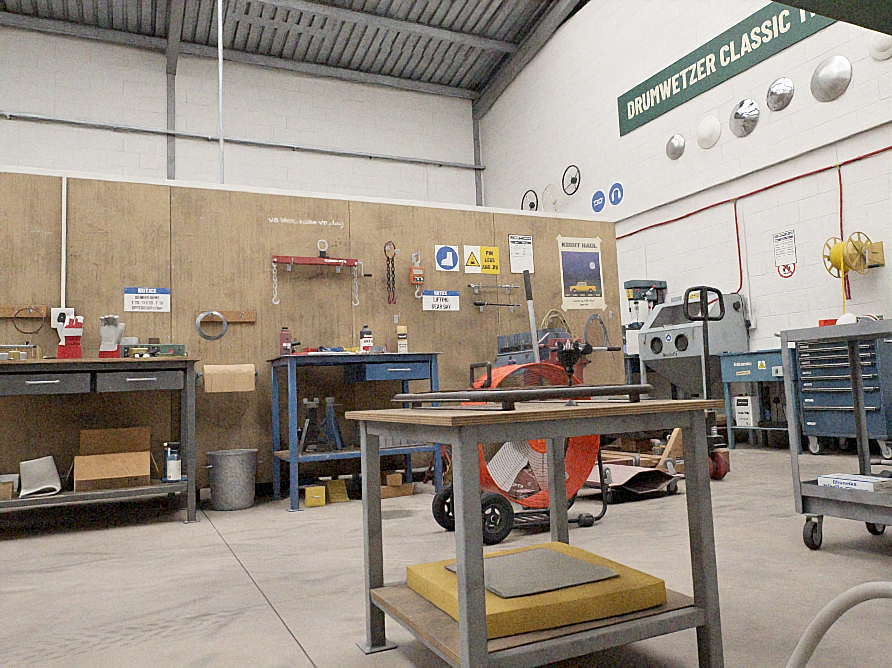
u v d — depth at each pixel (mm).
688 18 7334
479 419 1260
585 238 5655
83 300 4033
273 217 4566
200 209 4371
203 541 3126
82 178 4104
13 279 3893
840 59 5747
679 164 7448
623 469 3815
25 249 3934
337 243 4738
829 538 2688
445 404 4962
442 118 11319
